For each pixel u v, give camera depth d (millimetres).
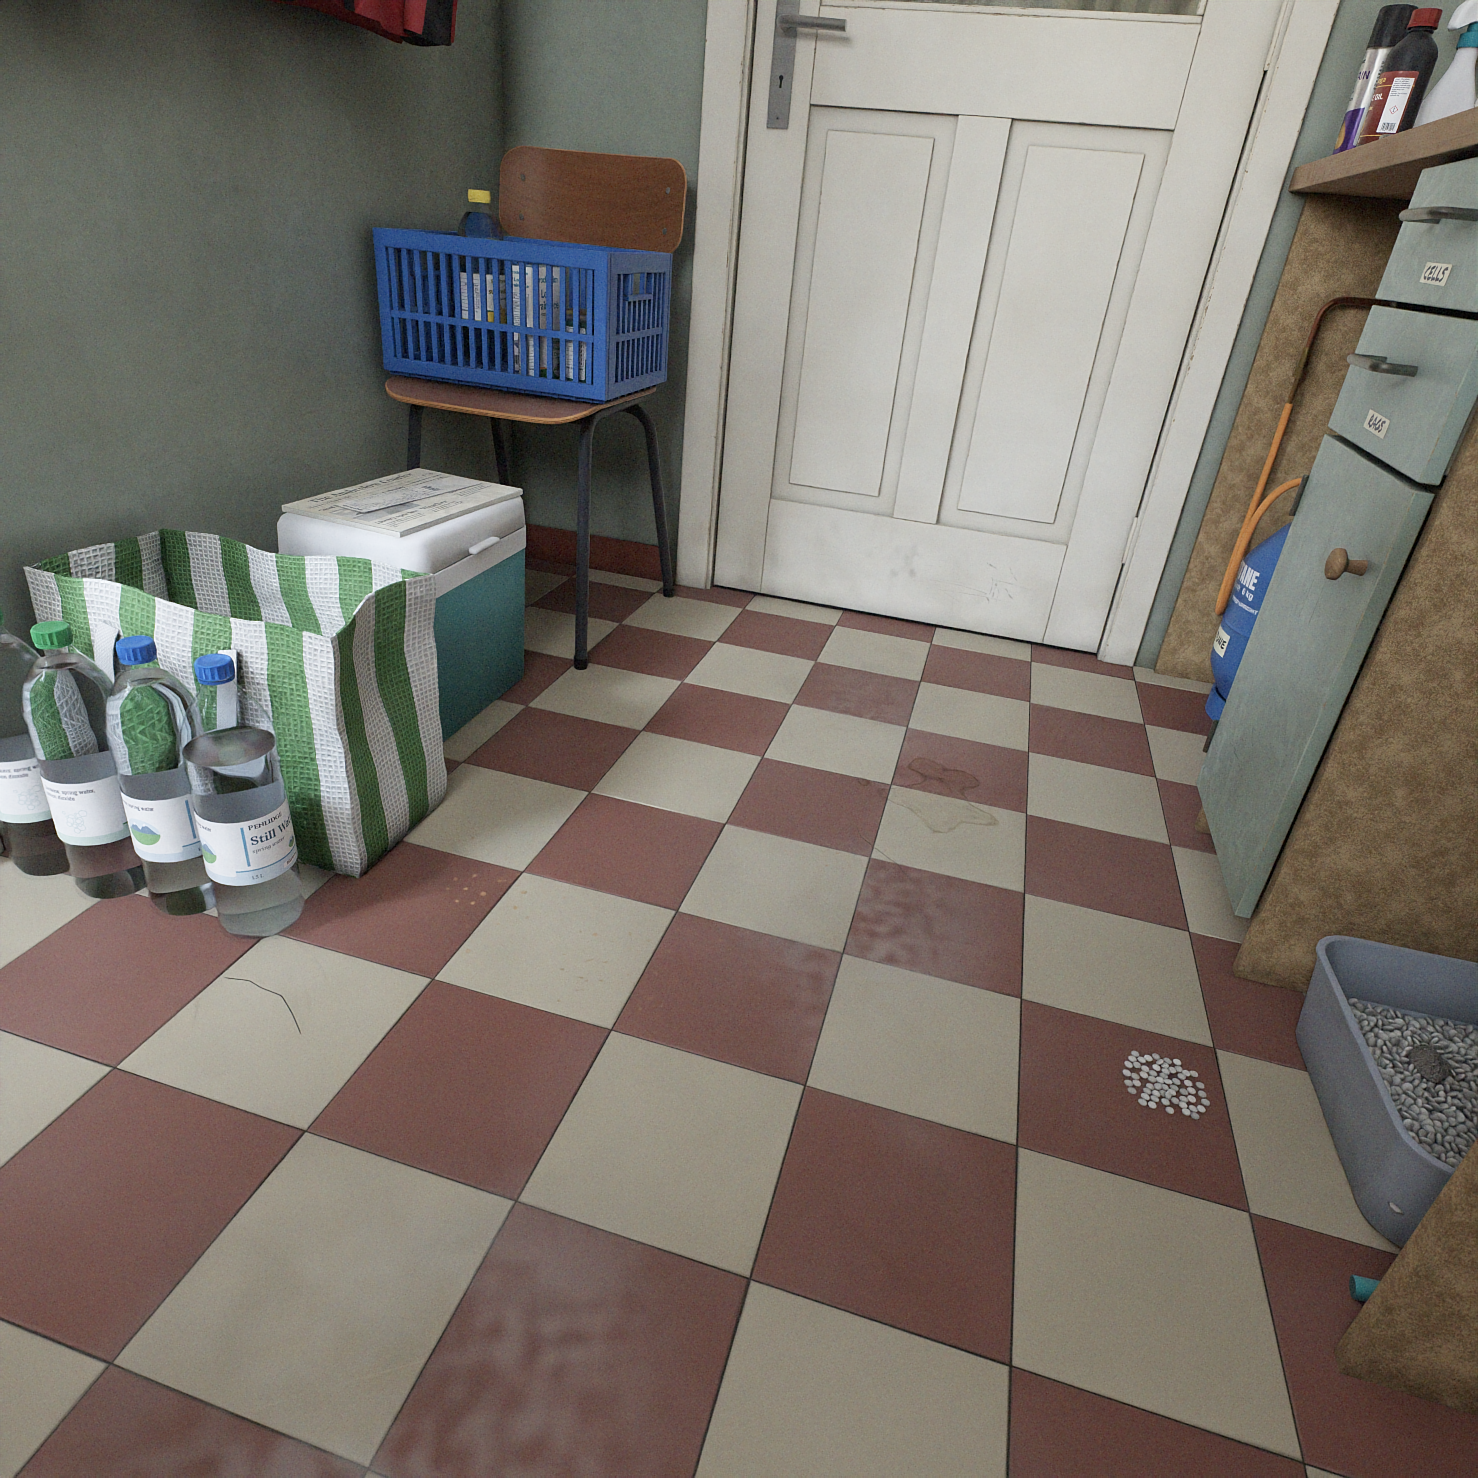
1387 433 946
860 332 1820
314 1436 625
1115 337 1712
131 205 1116
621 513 2101
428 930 1063
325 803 1074
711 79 1677
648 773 1402
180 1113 830
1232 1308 756
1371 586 907
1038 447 1823
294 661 1002
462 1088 879
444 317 1521
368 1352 673
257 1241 736
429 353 1681
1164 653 1890
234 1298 697
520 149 1754
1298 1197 852
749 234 1792
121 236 1111
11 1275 698
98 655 1044
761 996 1017
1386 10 1360
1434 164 1031
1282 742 1054
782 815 1333
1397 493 893
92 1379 643
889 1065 947
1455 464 839
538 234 1807
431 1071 892
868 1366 694
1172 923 1192
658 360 1701
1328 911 1045
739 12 1622
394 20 1330
